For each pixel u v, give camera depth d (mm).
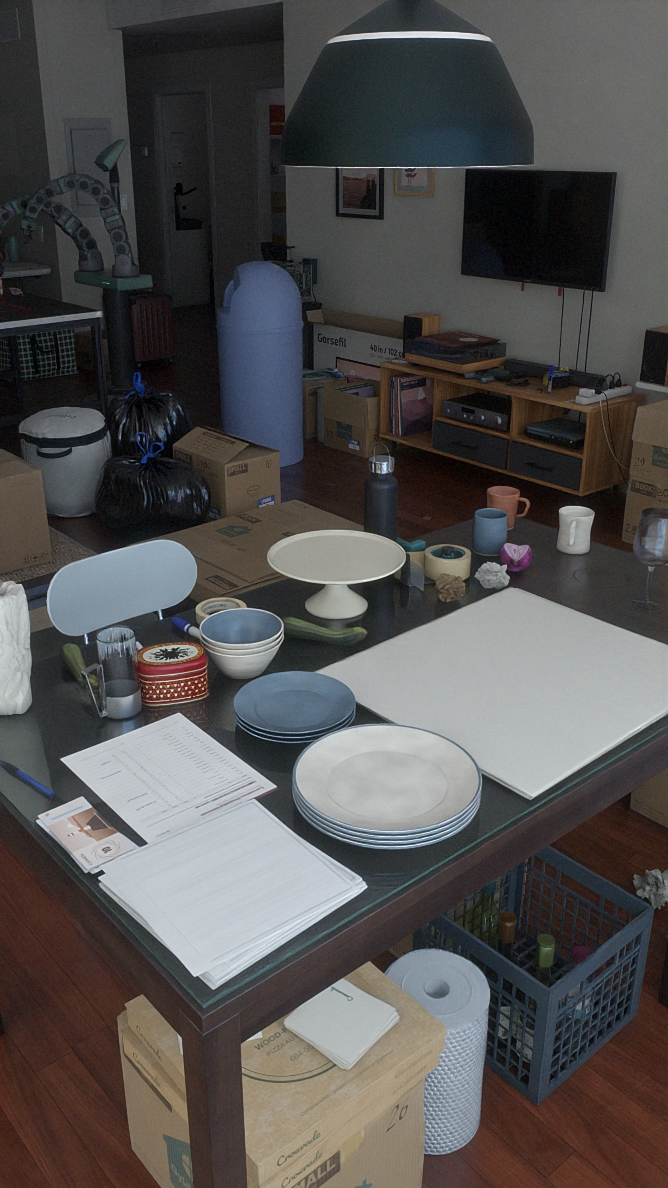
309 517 4514
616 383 4793
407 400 5607
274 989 1197
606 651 1890
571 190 4749
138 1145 1791
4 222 6252
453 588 2086
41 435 4704
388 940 1328
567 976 1829
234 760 1581
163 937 1206
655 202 4606
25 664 1698
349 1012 1570
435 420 5373
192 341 9099
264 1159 1362
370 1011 1572
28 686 1710
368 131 1369
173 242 10657
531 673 1815
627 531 4531
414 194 5661
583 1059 1986
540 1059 1862
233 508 4693
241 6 6377
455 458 5305
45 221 7863
